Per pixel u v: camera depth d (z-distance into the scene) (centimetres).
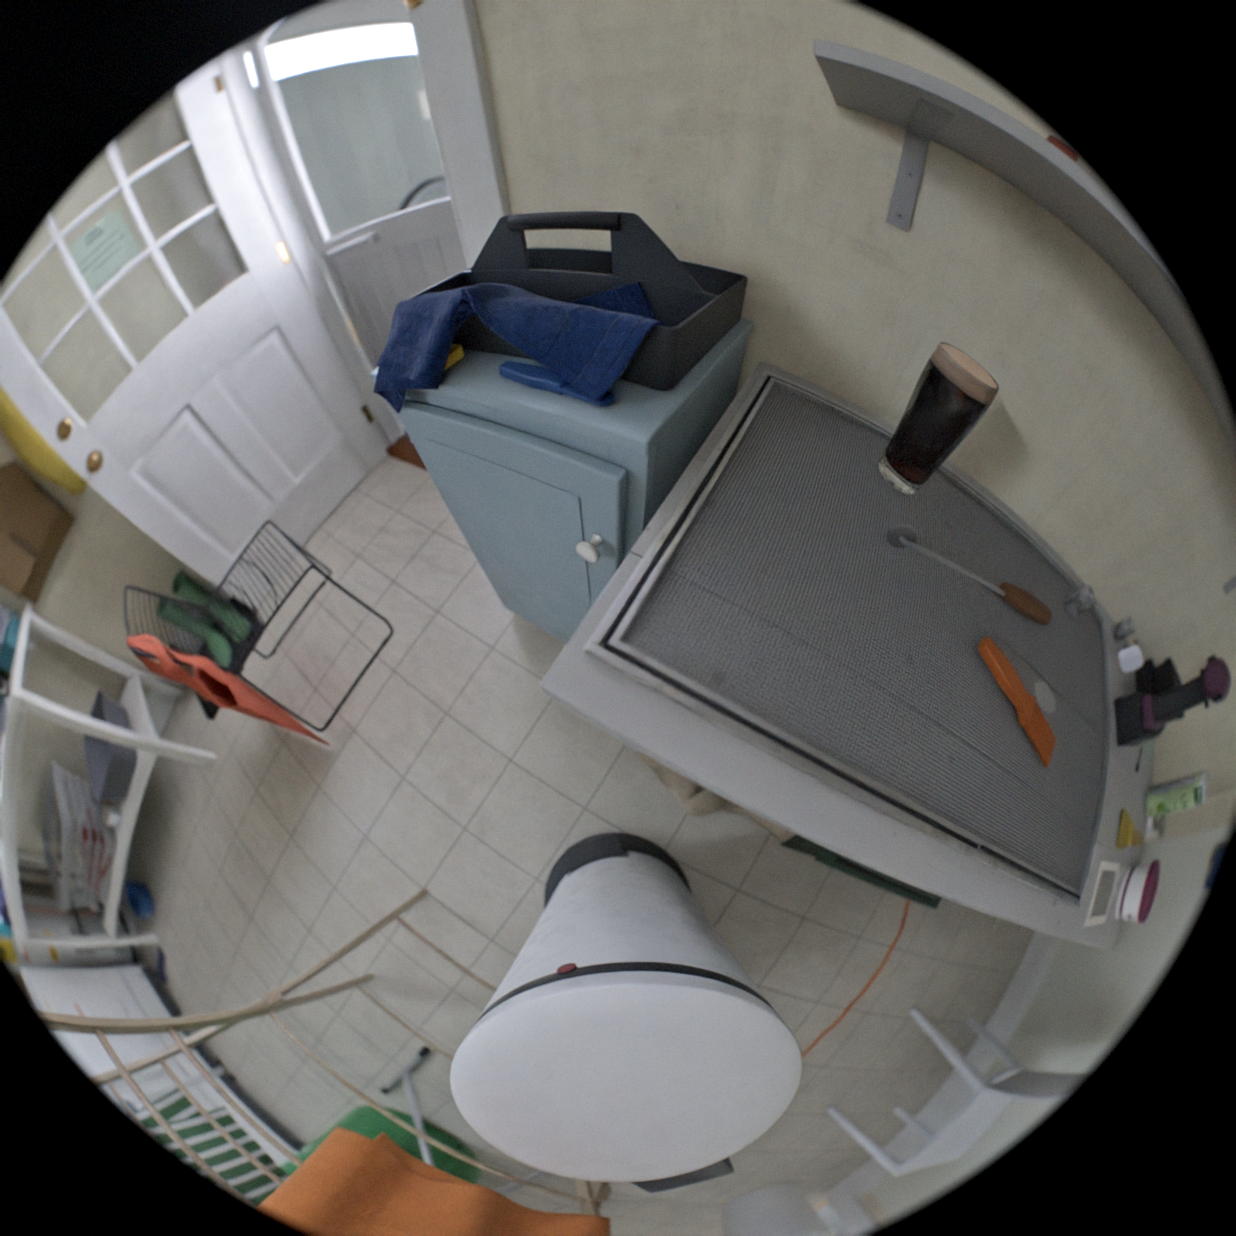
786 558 30.0
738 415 37.6
